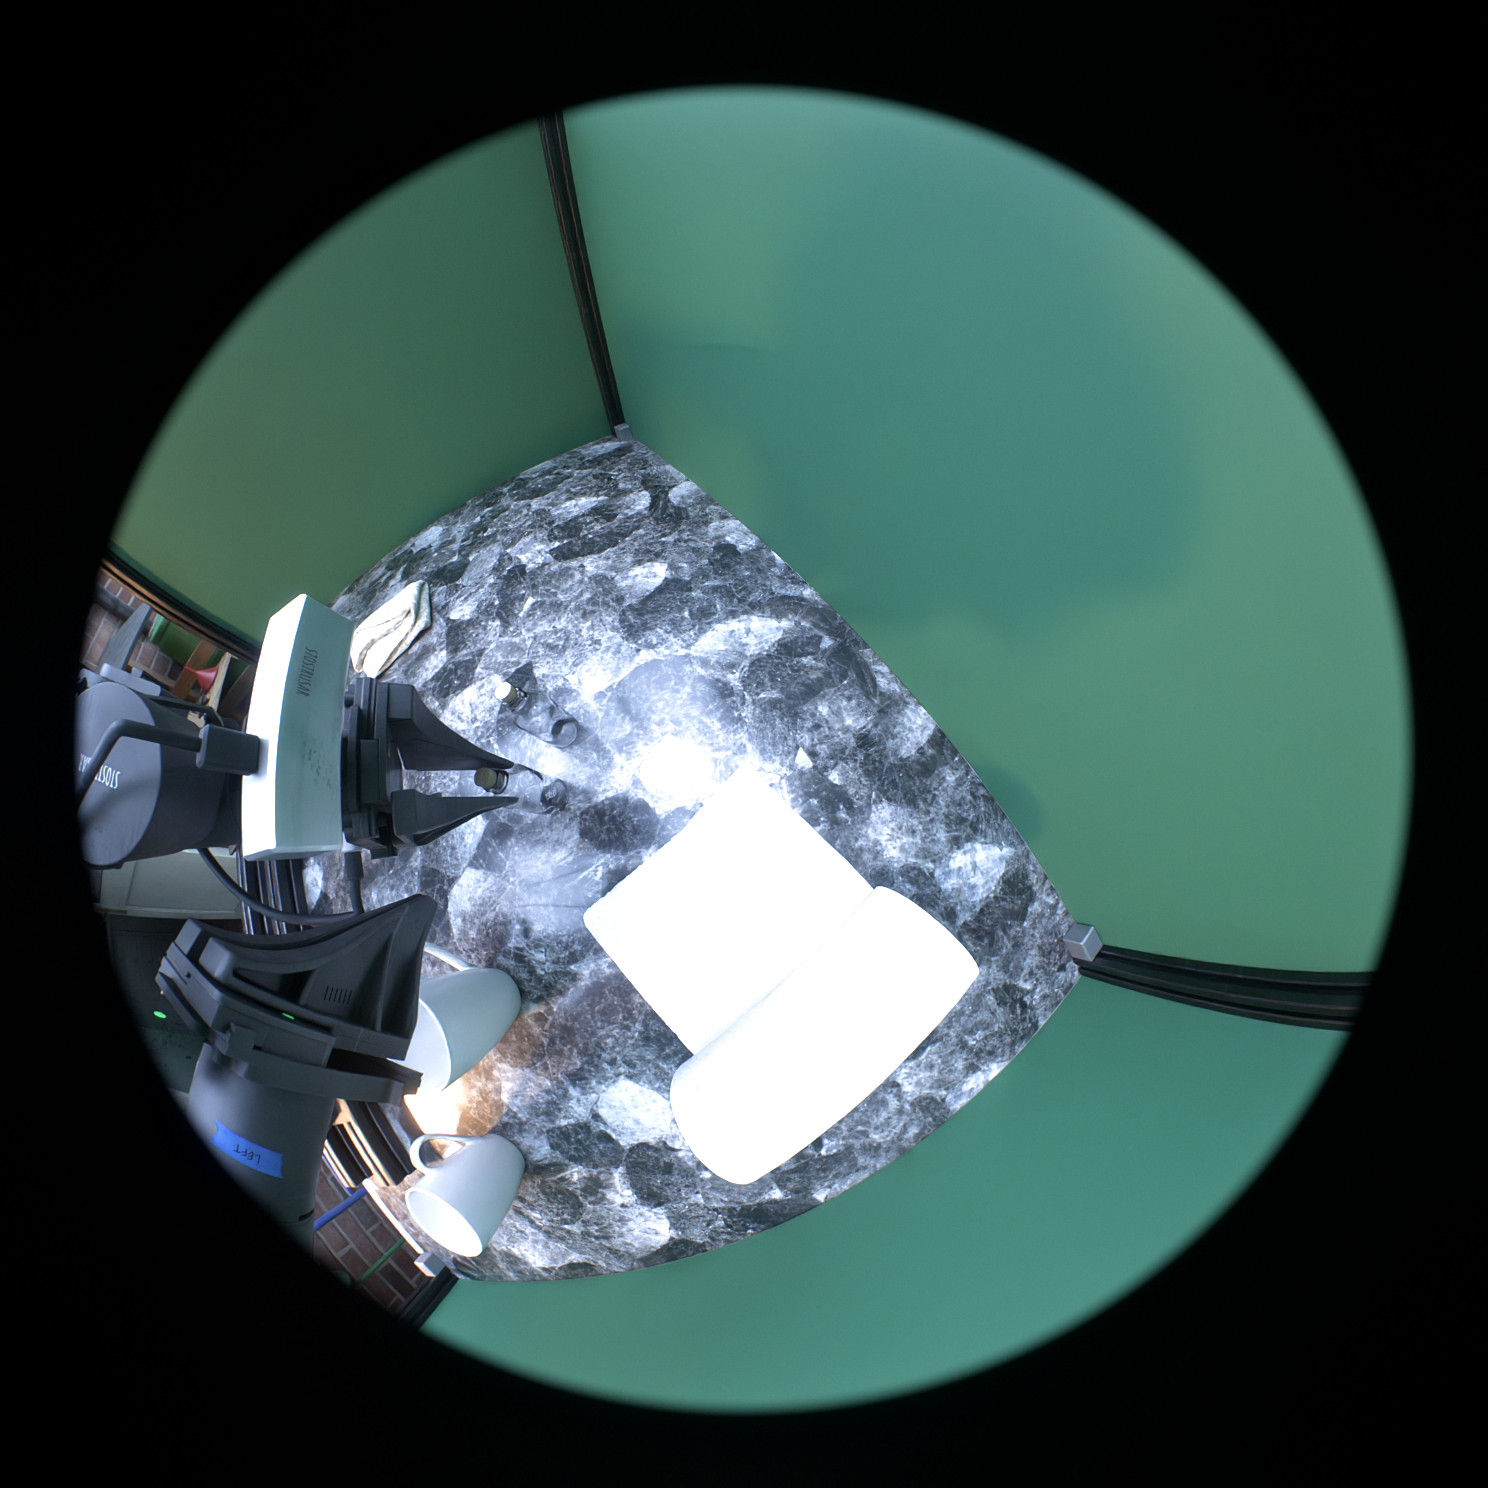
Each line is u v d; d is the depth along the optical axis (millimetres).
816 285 121
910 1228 109
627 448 510
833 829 287
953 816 290
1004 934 252
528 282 211
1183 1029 102
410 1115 168
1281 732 58
